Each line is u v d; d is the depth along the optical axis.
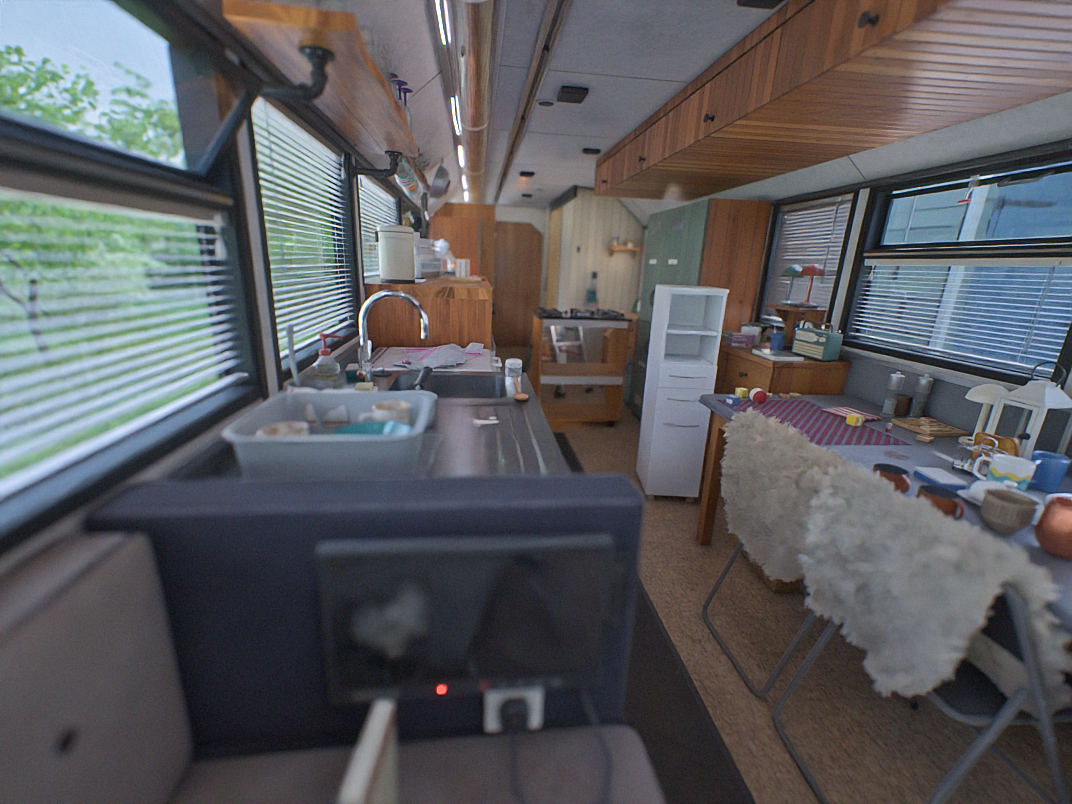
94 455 0.684
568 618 0.675
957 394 1.865
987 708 1.030
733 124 1.823
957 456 1.607
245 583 0.676
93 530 0.630
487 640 0.669
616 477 0.790
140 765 0.603
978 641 1.063
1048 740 0.992
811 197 2.655
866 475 1.206
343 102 1.373
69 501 0.627
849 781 1.318
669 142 2.345
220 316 1.050
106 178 0.690
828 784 1.307
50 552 0.568
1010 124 1.631
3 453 0.580
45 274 0.637
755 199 3.147
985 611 0.913
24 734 0.458
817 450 1.372
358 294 2.112
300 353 1.545
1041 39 1.140
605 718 0.833
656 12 1.569
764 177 2.818
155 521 0.637
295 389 1.107
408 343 2.319
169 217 0.847
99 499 0.679
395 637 0.650
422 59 1.758
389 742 0.621
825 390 2.405
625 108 2.513
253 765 0.733
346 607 0.628
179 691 0.690
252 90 0.953
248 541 0.660
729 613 1.921
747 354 2.530
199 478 0.907
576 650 0.692
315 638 0.714
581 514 0.709
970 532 0.967
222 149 0.987
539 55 1.875
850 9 1.230
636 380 4.227
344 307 2.108
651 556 2.272
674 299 2.766
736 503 1.679
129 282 0.773
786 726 1.462
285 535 0.663
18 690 0.448
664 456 2.713
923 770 1.360
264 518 0.654
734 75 1.765
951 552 0.940
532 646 0.681
